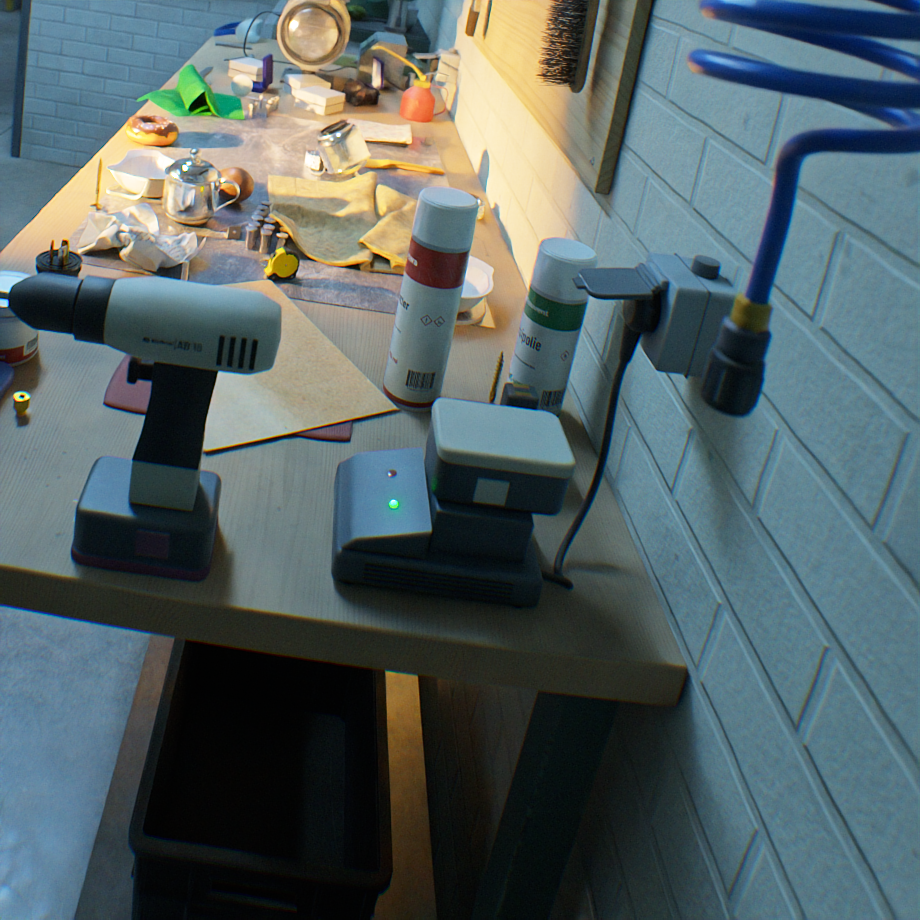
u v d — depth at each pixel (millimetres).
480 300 1130
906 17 333
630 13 939
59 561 630
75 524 629
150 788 912
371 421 874
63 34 3842
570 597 667
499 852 731
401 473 713
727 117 712
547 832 688
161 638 1352
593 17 1005
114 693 1423
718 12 388
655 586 691
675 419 713
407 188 1624
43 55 3865
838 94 343
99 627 1553
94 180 1425
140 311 601
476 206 875
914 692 398
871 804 410
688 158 777
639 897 615
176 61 3843
